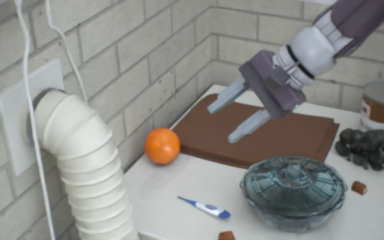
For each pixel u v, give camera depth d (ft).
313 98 5.086
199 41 5.059
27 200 3.417
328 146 4.360
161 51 4.495
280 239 3.590
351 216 3.744
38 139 3.150
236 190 4.014
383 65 4.662
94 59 3.733
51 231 3.435
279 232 3.644
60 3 3.323
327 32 2.761
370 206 3.820
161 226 3.729
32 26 3.155
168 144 4.158
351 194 3.932
